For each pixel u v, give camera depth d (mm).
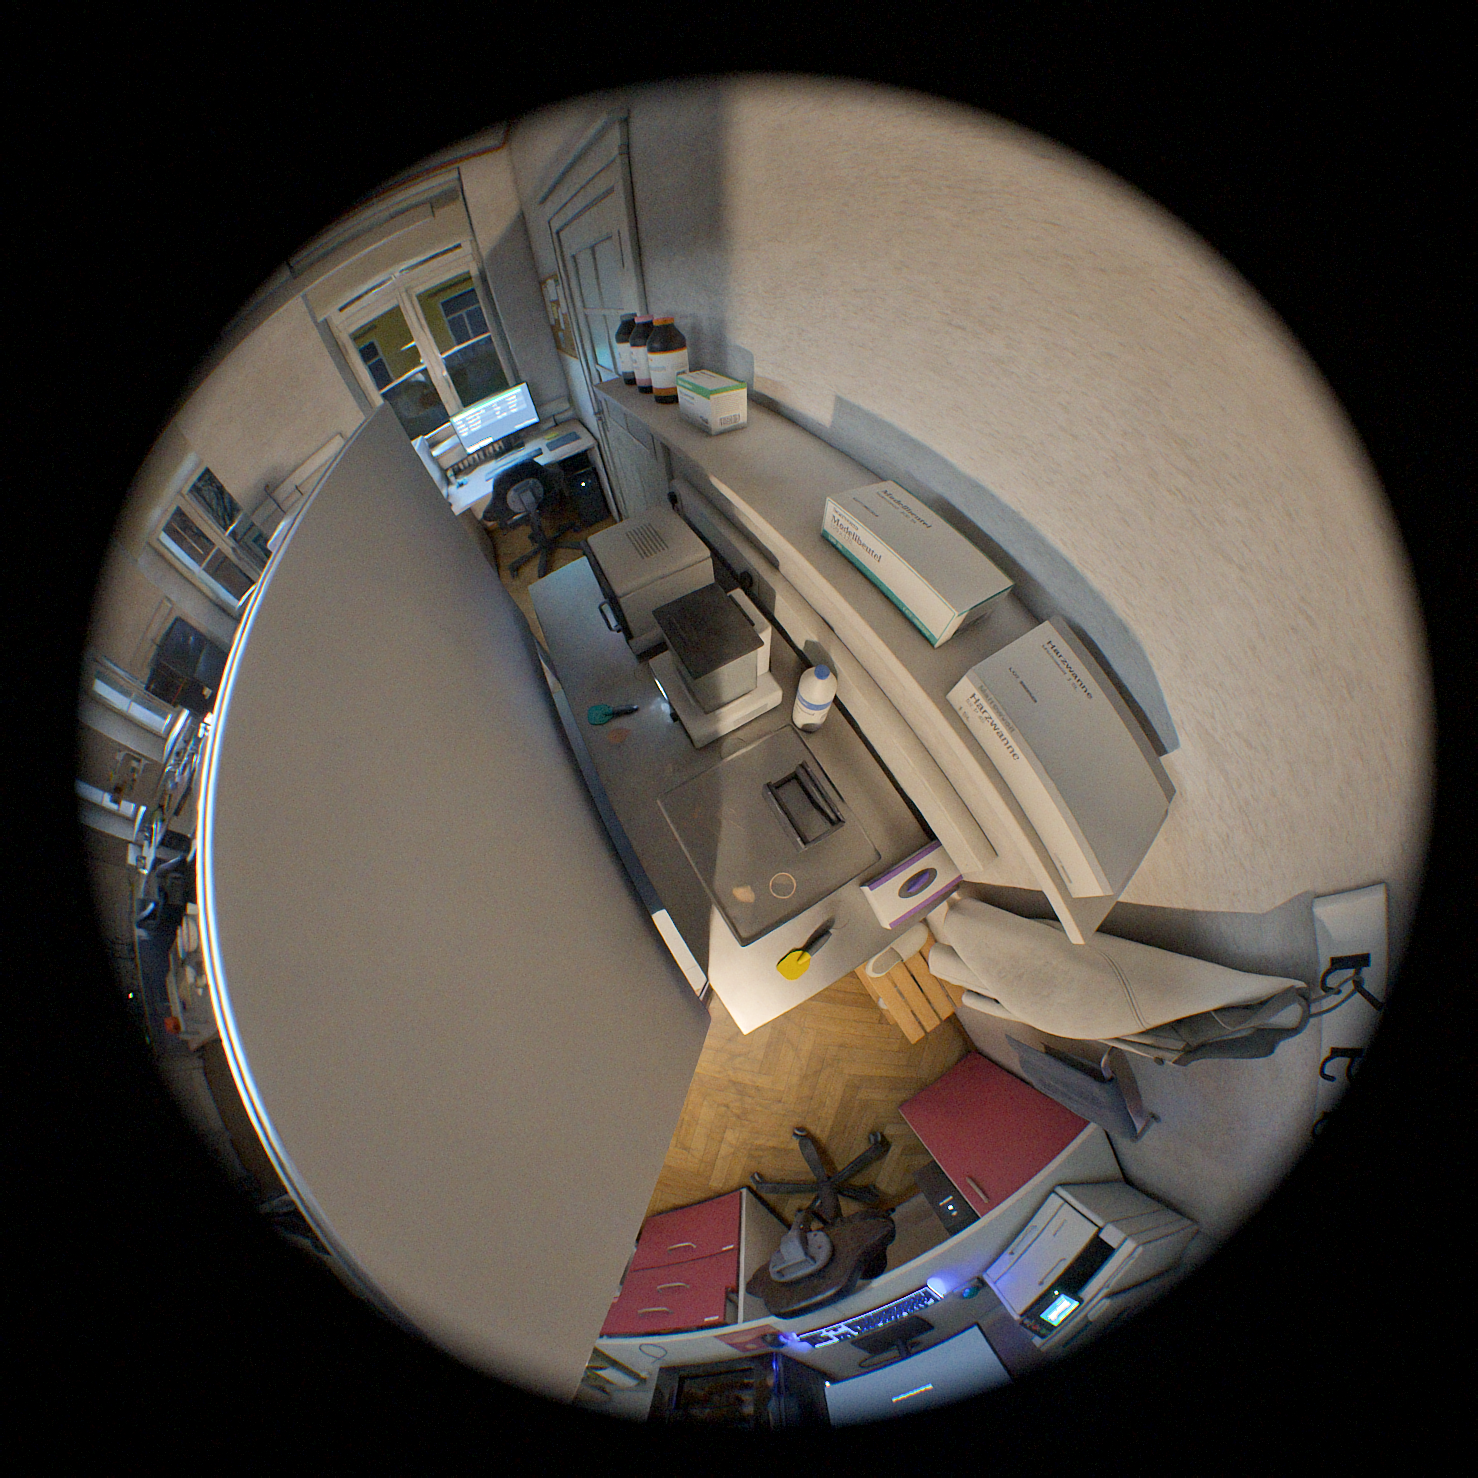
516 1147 163
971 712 322
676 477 1187
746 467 483
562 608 1159
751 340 469
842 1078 1367
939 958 826
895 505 367
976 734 329
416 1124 109
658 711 1024
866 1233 545
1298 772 126
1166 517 182
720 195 202
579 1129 238
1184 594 202
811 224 200
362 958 159
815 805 908
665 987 733
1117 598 277
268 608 149
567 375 1675
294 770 161
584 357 1187
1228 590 156
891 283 225
